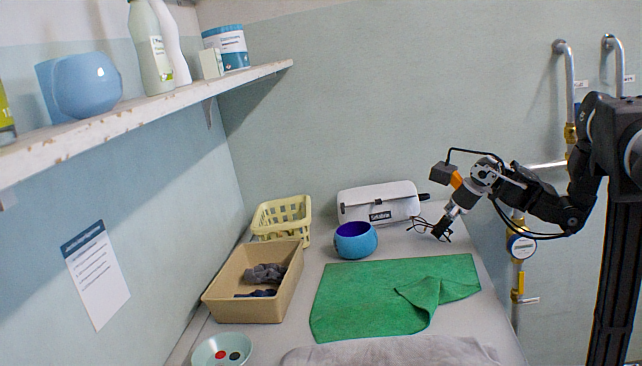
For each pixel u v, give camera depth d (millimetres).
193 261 902
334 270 923
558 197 780
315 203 1238
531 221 1160
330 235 1104
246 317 786
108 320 590
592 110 686
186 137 951
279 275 909
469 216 1183
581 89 1005
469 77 1044
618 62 909
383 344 596
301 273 937
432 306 709
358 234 1027
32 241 472
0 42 445
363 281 858
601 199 1102
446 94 1070
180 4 983
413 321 703
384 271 877
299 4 1040
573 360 1320
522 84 1028
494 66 1024
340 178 1198
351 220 1077
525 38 984
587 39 956
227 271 903
